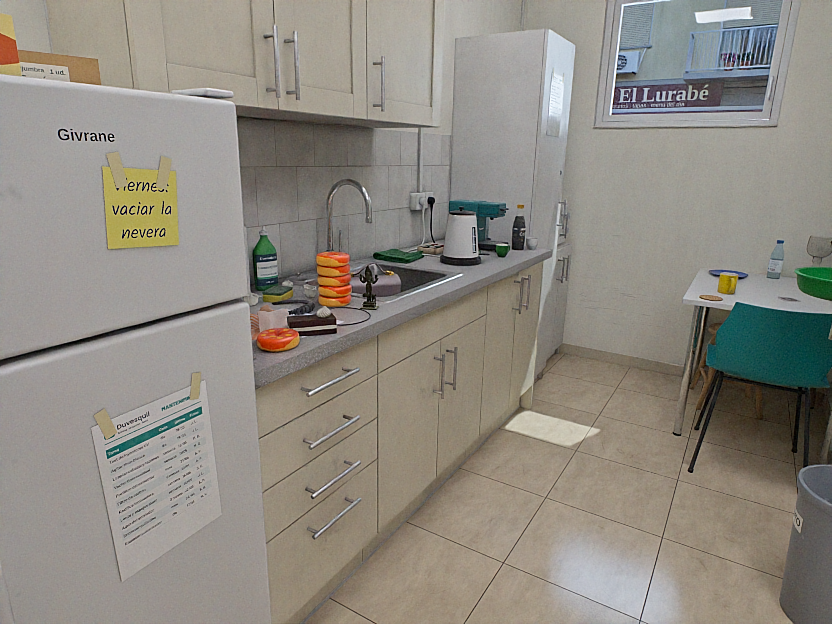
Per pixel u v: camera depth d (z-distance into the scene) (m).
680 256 3.383
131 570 0.934
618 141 3.420
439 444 2.086
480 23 3.017
